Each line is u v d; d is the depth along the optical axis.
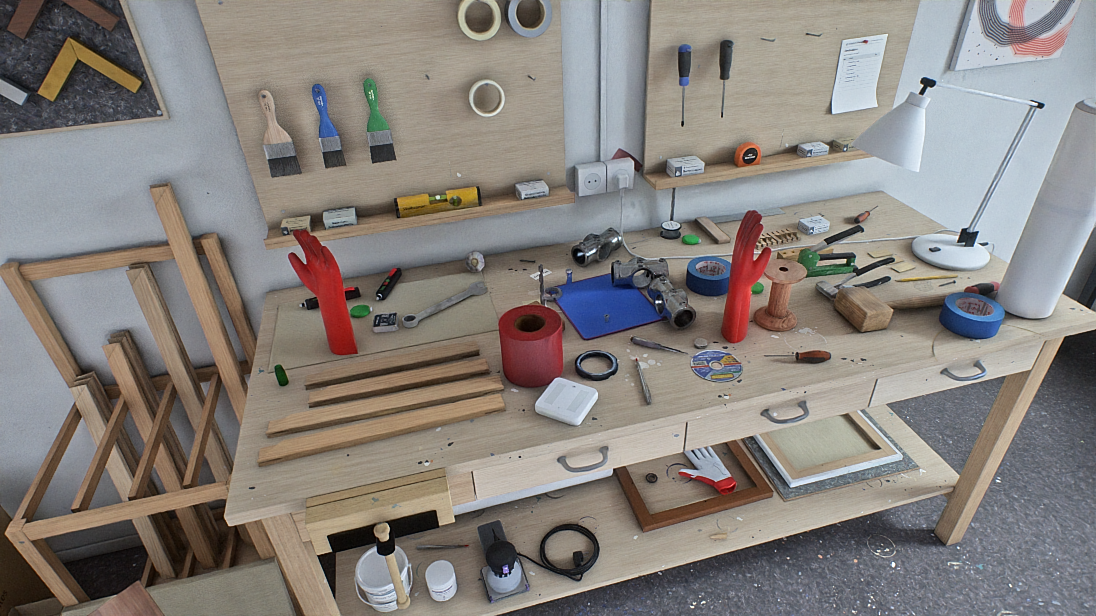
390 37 1.527
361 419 1.364
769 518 1.921
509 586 1.730
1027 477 2.278
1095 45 2.105
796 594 1.953
